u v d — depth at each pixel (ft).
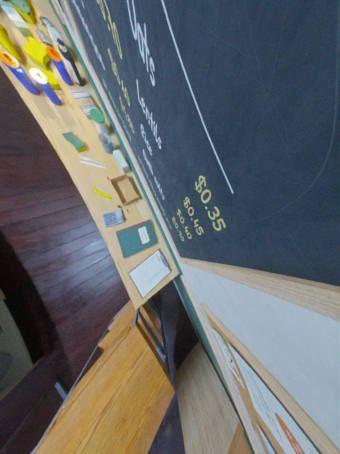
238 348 1.466
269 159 0.447
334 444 0.893
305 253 0.475
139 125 1.479
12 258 4.607
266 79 0.395
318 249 0.441
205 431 3.747
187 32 0.564
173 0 0.583
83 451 2.289
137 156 2.207
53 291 4.738
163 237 3.267
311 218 0.420
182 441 5.463
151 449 5.116
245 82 0.437
